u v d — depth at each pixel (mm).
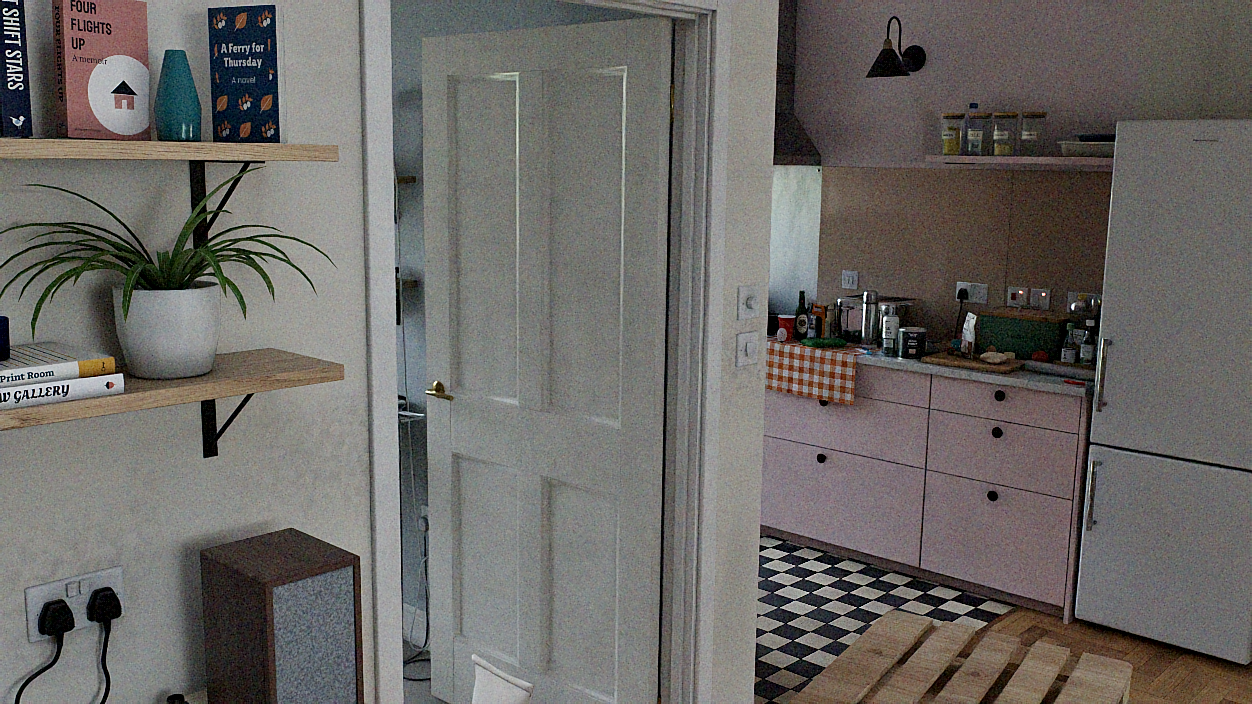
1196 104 4354
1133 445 4040
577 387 3066
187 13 1780
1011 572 4418
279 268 1953
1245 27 4210
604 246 2944
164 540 1862
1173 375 3922
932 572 4709
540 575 3231
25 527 1699
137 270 1554
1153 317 3945
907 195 5218
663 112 2769
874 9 5230
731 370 2923
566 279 3045
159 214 1788
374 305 2083
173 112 1647
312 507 2061
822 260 5567
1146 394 3990
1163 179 3872
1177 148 3830
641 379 2899
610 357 2975
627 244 2876
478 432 3332
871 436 4776
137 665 1854
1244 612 3851
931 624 3963
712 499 2905
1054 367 4363
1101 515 4146
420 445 3893
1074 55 4644
